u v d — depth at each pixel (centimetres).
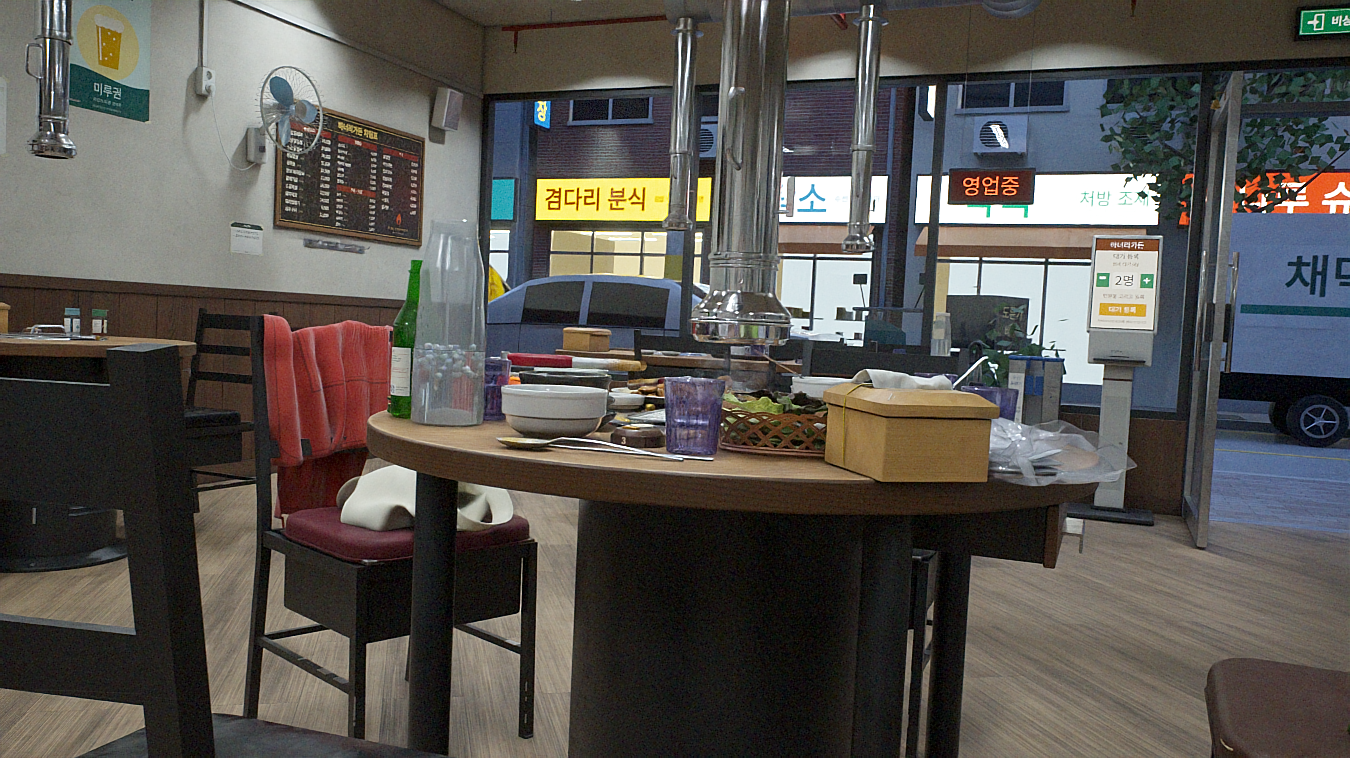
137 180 465.9
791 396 124.6
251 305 532.6
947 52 594.7
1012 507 111.8
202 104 495.9
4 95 408.1
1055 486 116.7
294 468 232.2
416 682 136.1
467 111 695.8
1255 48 537.5
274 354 219.5
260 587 219.0
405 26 630.6
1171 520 542.7
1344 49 523.0
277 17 535.8
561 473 106.5
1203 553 458.2
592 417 122.2
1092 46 566.2
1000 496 110.6
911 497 105.6
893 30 605.6
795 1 485.5
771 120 148.0
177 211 486.7
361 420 234.9
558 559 387.0
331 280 585.6
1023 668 284.3
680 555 133.6
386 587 196.8
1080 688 270.0
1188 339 555.3
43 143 343.5
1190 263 553.8
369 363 239.0
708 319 148.5
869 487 104.2
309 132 560.5
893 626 113.1
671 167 516.1
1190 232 553.3
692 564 133.2
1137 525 522.3
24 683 54.9
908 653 292.7
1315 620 351.2
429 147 660.3
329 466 244.1
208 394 510.9
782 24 148.0
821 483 103.3
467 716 231.1
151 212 473.7
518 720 230.3
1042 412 552.7
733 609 133.0
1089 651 303.0
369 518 199.7
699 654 133.5
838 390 112.5
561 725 228.6
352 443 234.4
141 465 50.6
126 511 51.5
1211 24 544.6
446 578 136.0
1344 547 489.2
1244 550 469.8
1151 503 562.5
